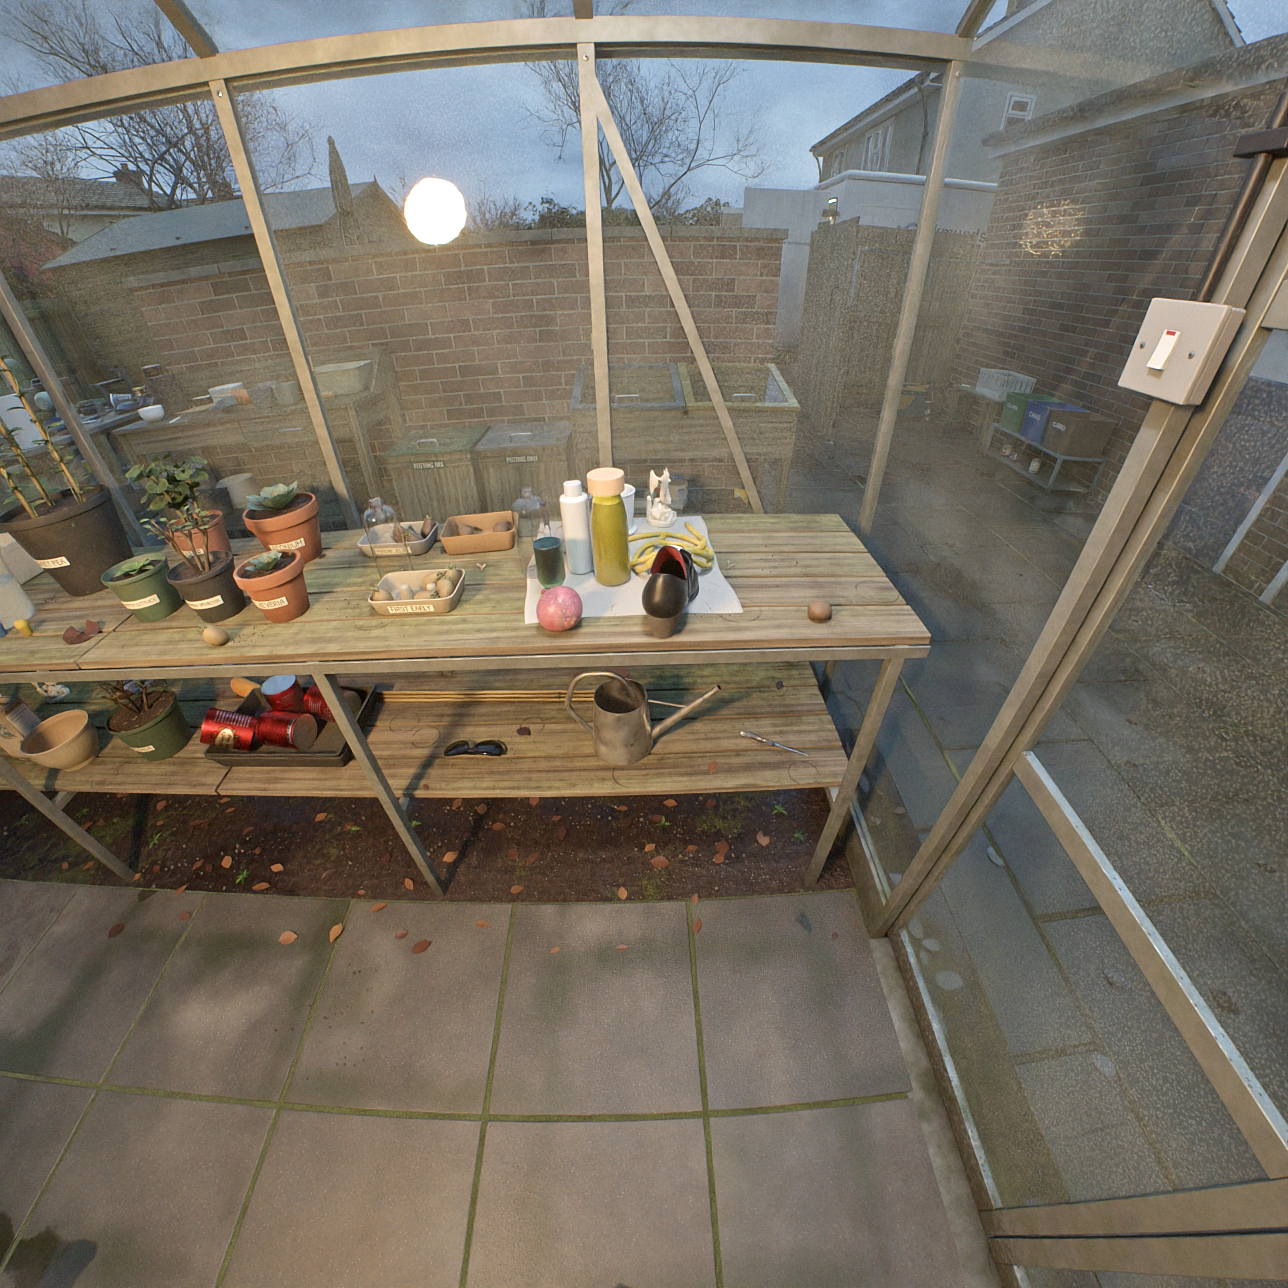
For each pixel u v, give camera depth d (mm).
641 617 862
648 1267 751
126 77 653
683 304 935
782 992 1115
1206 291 385
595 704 1130
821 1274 736
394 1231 778
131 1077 928
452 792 1129
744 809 1514
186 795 1530
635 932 1234
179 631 858
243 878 1311
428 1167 856
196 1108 899
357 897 1287
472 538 1026
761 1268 746
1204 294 387
